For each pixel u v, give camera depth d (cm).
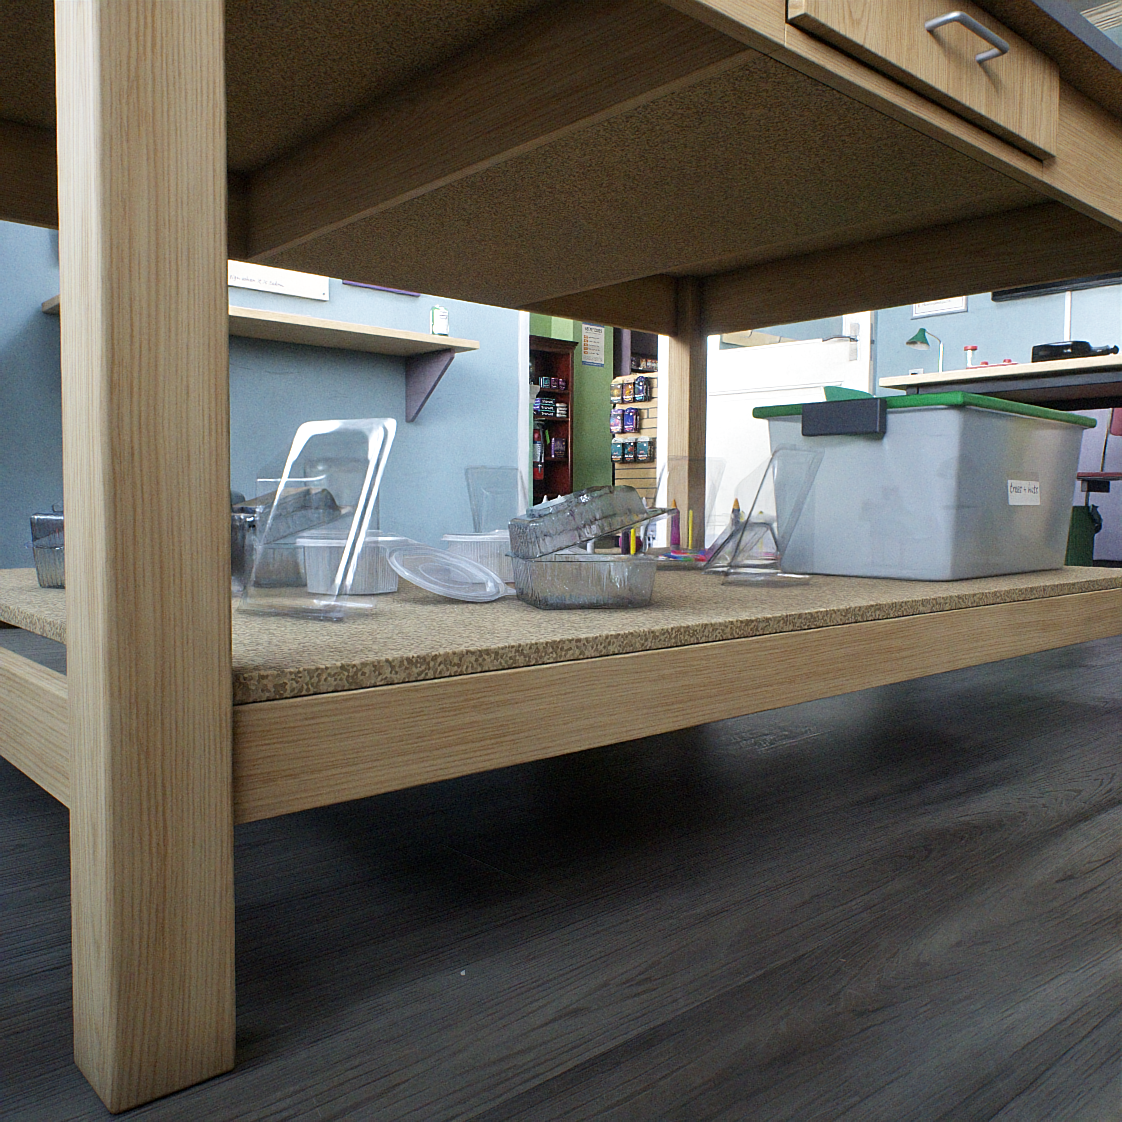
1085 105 132.4
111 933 52.4
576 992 66.9
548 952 72.9
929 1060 59.0
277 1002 65.3
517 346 403.2
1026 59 116.4
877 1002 65.9
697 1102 54.7
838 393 377.3
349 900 82.2
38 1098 54.6
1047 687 182.5
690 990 67.3
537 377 911.8
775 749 134.4
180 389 53.5
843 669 99.4
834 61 94.0
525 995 66.5
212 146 54.1
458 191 130.5
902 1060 59.0
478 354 390.4
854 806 109.0
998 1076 57.4
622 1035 61.5
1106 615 145.0
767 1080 56.8
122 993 52.9
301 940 74.6
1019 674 196.6
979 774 122.5
